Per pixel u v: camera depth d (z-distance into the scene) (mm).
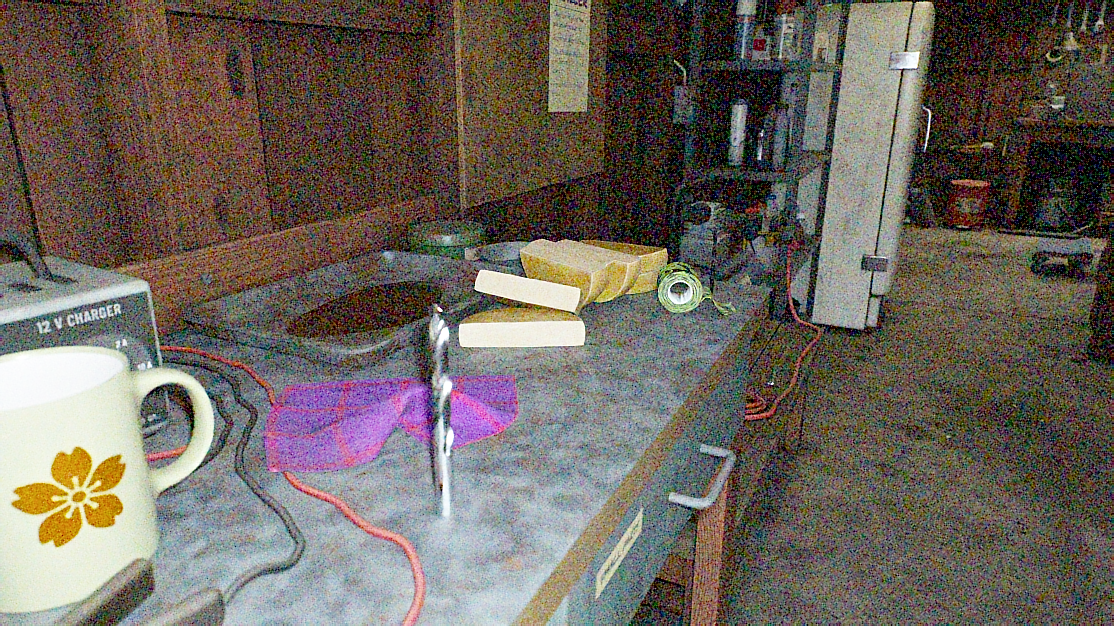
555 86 1631
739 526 1341
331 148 1187
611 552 569
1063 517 2100
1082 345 3449
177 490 533
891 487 2243
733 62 2455
